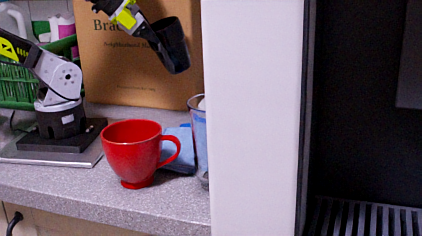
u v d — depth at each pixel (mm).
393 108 441
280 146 382
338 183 493
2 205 844
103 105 1103
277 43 349
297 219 406
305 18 336
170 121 994
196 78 1023
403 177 465
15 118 1042
